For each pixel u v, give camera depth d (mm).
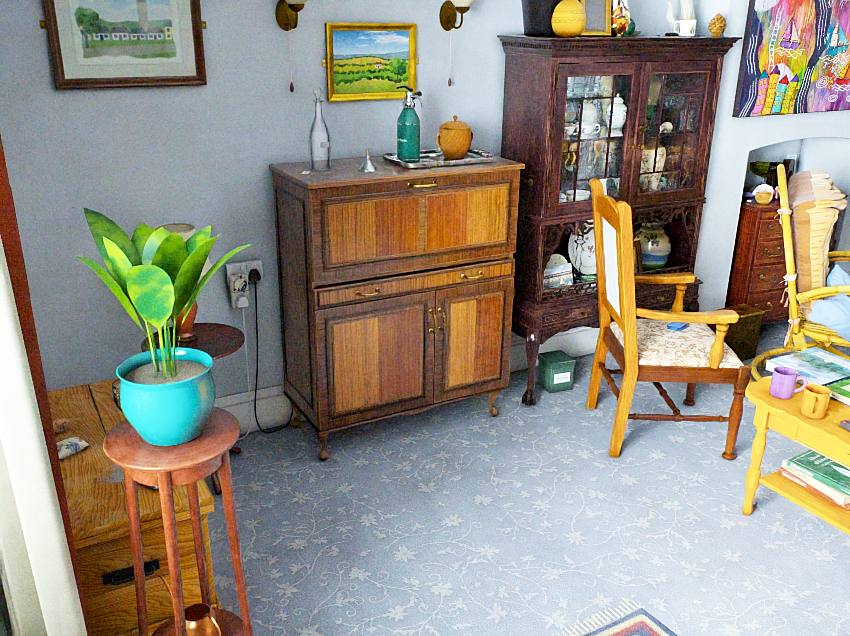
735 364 3252
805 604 2571
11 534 1770
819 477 2842
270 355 3522
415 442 3507
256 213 3280
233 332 3131
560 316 3744
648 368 3264
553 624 2473
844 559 2786
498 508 3048
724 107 3944
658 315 3164
